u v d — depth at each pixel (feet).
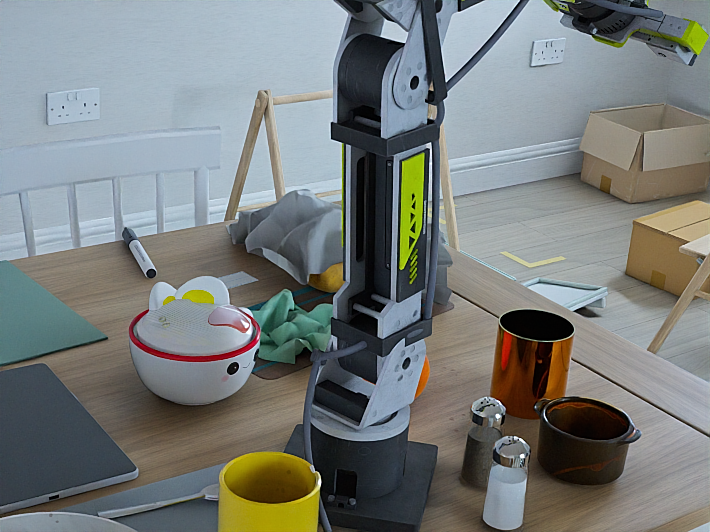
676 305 10.385
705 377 10.406
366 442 3.759
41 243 11.251
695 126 14.280
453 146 13.832
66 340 4.763
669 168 14.309
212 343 4.265
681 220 12.174
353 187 3.667
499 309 5.317
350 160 3.620
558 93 14.505
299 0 12.004
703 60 15.120
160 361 4.240
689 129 14.244
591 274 12.248
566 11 4.492
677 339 11.037
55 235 11.308
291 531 3.351
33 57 10.649
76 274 5.347
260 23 11.840
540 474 4.149
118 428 4.231
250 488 3.563
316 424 3.806
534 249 12.743
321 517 3.651
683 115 14.911
